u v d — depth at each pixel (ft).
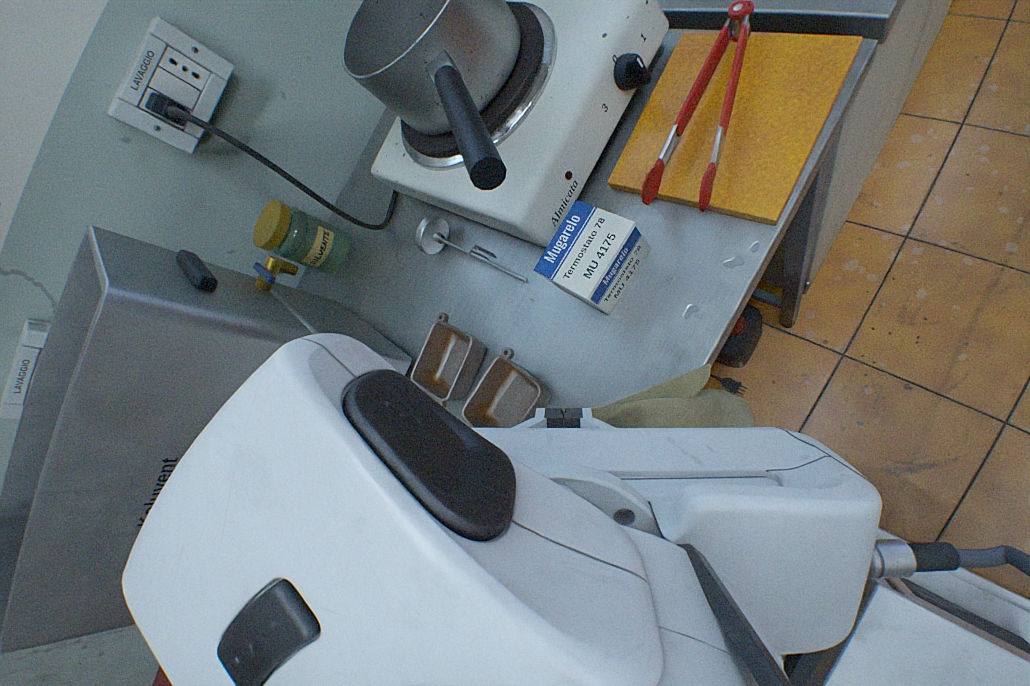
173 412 0.962
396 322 1.638
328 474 0.167
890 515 2.847
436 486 0.180
